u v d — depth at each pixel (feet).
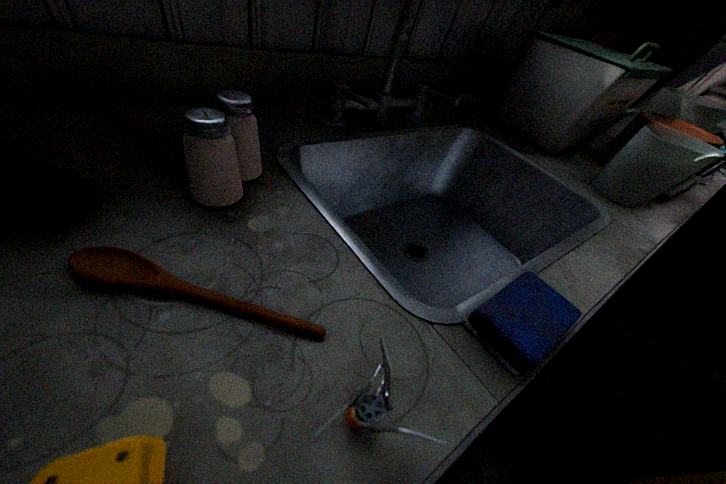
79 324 0.737
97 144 1.206
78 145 1.176
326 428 0.702
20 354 0.672
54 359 0.678
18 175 0.858
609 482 3.445
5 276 0.779
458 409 0.803
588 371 4.418
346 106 1.748
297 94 1.976
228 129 0.960
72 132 1.221
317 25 1.772
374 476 0.661
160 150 1.233
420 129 2.052
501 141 2.275
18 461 0.562
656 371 4.721
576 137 2.300
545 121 2.222
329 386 0.768
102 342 0.721
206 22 1.493
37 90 1.311
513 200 2.241
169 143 1.261
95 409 0.634
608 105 2.089
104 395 0.652
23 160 1.060
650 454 3.784
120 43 1.335
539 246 2.176
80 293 0.788
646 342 5.109
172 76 1.523
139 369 0.699
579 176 2.145
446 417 0.781
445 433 0.754
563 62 2.016
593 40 2.901
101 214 0.975
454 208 2.641
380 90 1.842
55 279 0.799
